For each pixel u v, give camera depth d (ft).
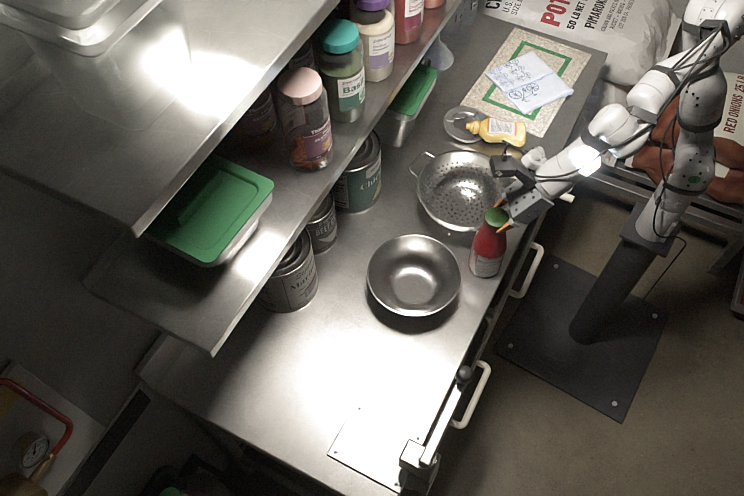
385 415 4.362
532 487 6.920
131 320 3.993
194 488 5.139
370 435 4.285
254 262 3.516
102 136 2.451
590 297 7.030
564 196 5.282
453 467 7.041
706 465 7.027
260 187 3.371
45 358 3.388
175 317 3.340
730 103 7.101
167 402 4.901
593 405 7.355
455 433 7.241
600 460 7.066
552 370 7.587
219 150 3.953
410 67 4.344
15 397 3.225
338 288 4.911
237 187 3.404
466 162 5.300
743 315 7.842
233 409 4.409
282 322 4.761
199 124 2.480
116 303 3.389
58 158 2.394
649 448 7.131
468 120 5.836
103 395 4.044
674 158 5.084
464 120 5.836
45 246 3.060
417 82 5.263
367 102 4.162
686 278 8.290
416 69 5.334
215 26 2.789
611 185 7.906
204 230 3.258
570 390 7.453
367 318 4.772
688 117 4.559
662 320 7.923
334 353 4.625
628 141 3.735
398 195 5.385
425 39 4.485
